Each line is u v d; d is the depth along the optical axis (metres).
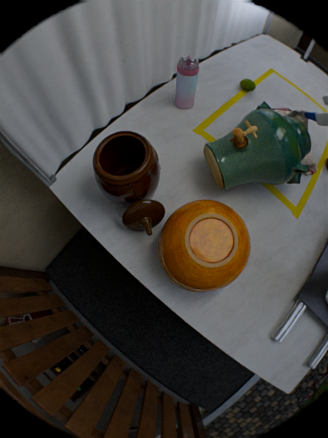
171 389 1.220
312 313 0.568
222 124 0.734
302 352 0.534
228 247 0.470
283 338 0.525
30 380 0.476
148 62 0.634
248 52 0.880
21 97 0.386
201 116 0.742
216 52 1.075
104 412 1.124
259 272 0.607
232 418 3.458
